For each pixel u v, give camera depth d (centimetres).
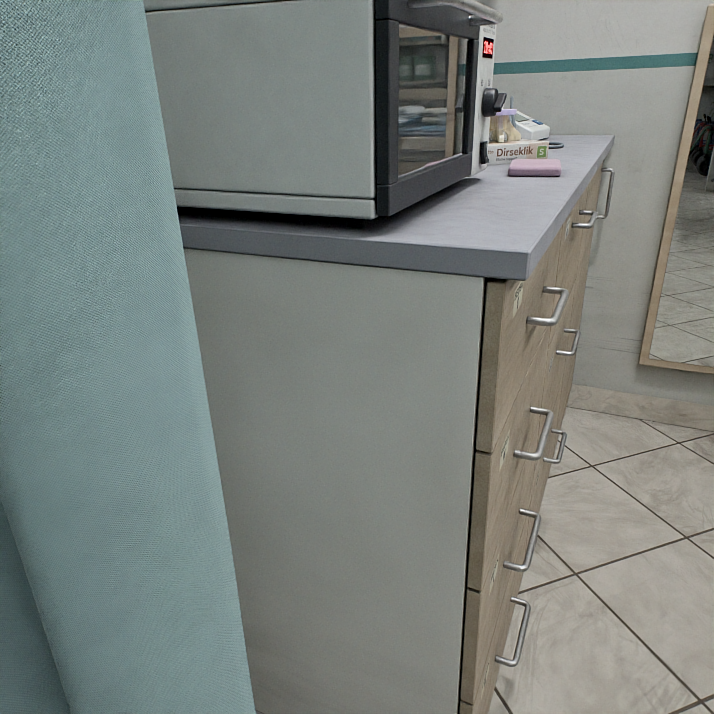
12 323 20.7
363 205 59.0
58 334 21.9
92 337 22.9
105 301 23.1
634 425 191.1
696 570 134.4
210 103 61.7
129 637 28.0
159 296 25.4
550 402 124.3
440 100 83.5
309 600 82.2
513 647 116.7
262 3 55.8
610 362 191.6
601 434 186.6
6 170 19.5
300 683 90.1
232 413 74.9
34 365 21.5
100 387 23.7
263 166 61.9
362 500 71.5
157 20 60.6
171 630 30.1
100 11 21.2
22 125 19.6
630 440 183.2
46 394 22.1
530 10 165.0
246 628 90.5
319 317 64.2
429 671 77.8
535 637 118.8
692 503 155.5
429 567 71.2
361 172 57.8
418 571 72.1
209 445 30.2
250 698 38.1
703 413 186.1
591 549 140.7
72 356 22.5
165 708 31.1
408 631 76.6
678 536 144.4
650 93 160.9
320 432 70.2
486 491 64.2
